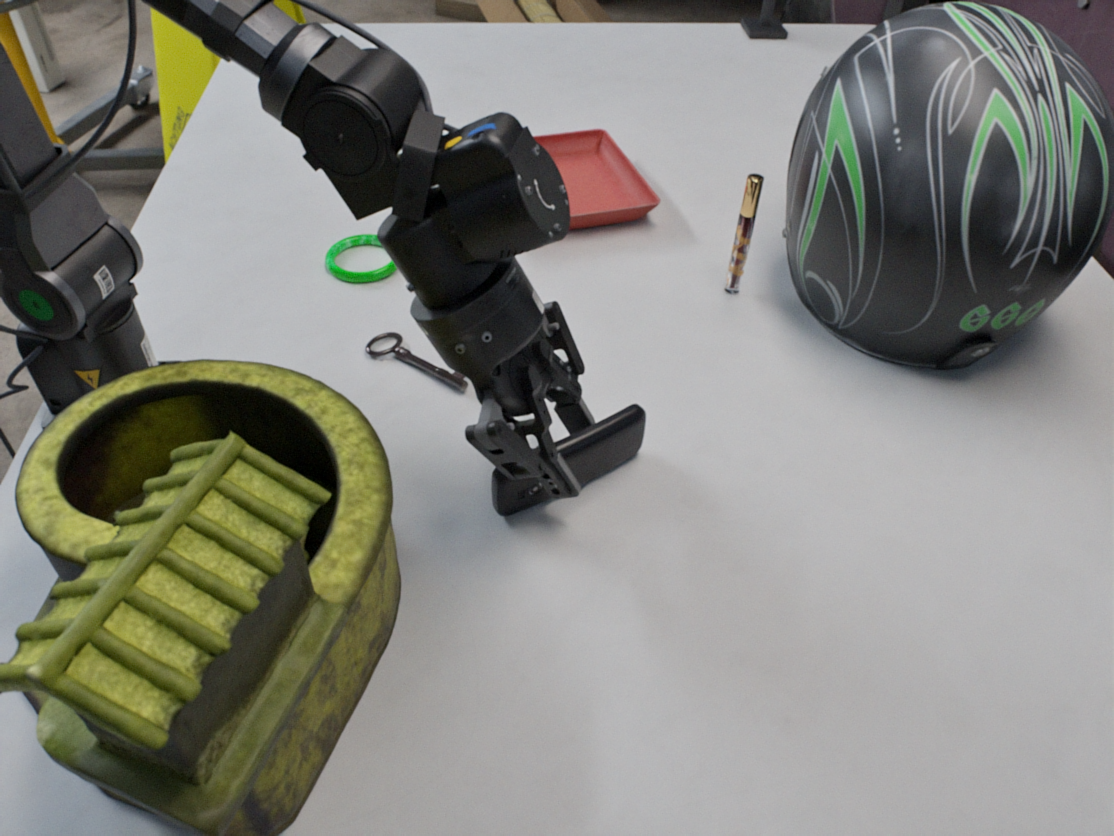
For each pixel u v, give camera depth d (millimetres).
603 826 468
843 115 673
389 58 469
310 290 816
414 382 726
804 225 737
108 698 314
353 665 493
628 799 479
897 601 578
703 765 494
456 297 509
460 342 518
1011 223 616
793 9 2101
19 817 463
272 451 627
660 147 1042
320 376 728
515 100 1129
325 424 549
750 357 760
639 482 650
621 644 550
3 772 480
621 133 1067
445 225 484
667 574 590
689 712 518
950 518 632
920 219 635
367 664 515
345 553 476
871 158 649
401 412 699
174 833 460
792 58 1257
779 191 973
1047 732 512
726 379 738
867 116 653
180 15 434
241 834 443
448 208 472
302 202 931
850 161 665
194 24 436
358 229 895
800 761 497
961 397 728
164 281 822
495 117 459
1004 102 607
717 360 756
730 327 790
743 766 494
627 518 625
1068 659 548
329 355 748
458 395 715
